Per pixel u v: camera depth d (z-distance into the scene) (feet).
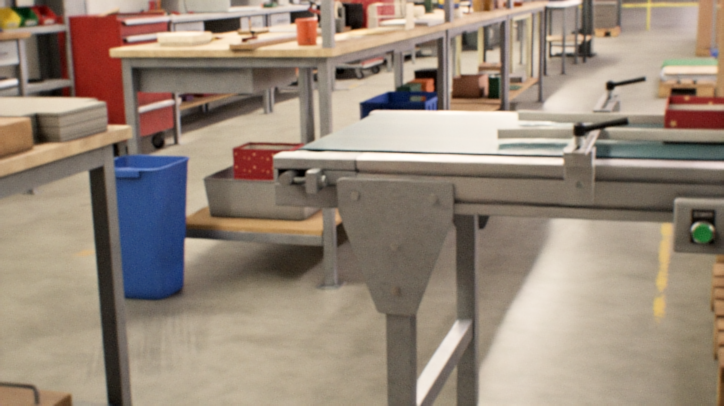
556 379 9.739
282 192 5.242
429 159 4.989
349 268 13.654
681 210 4.495
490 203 4.965
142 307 12.233
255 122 28.073
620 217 4.757
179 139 24.571
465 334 6.647
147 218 12.178
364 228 5.121
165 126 23.687
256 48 12.435
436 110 20.276
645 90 33.219
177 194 12.532
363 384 9.736
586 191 4.752
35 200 18.536
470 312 6.861
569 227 15.556
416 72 23.922
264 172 13.559
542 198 4.847
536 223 15.859
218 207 13.552
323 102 12.351
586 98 31.517
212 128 27.128
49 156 6.210
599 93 32.733
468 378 6.965
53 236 15.829
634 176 4.699
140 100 22.553
